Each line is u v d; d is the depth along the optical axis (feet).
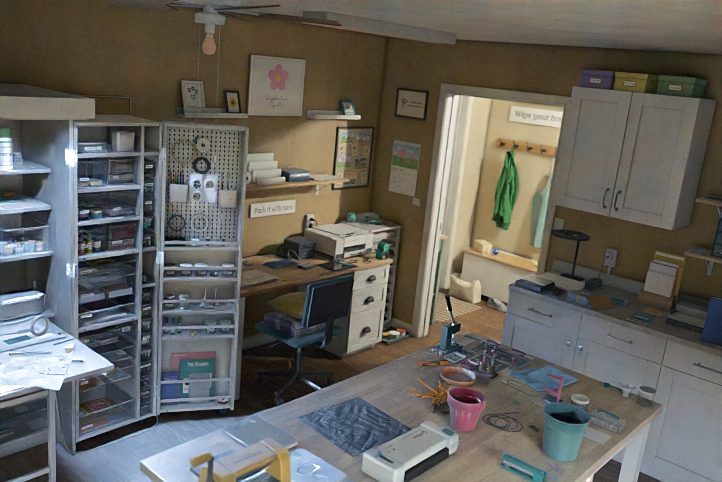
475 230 24.097
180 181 12.571
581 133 14.169
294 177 16.337
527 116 22.177
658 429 12.848
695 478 12.504
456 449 7.889
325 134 17.642
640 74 13.249
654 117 13.164
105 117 11.914
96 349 12.865
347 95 17.903
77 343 10.880
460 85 17.095
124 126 12.053
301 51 16.387
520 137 22.498
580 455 8.120
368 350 17.944
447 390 9.203
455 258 23.757
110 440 12.775
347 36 17.400
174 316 13.328
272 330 14.735
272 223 17.003
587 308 13.442
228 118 15.272
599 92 13.789
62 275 11.572
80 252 11.523
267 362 16.674
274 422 8.196
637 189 13.545
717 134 13.394
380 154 19.166
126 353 12.827
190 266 12.876
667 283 13.736
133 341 12.769
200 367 13.672
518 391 9.637
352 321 16.986
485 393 9.478
